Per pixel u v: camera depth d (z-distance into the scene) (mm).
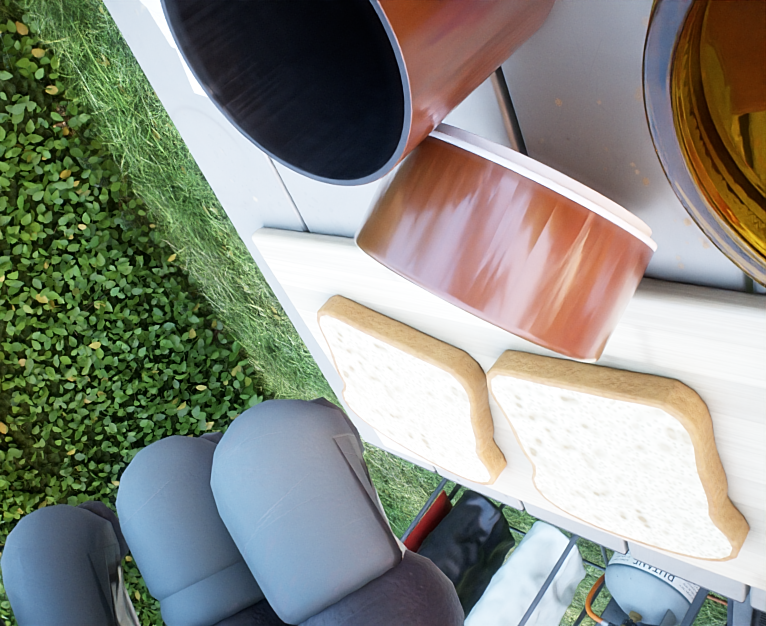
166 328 2496
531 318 180
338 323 377
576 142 225
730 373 235
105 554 73
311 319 430
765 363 220
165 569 65
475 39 158
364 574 54
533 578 1662
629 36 186
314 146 200
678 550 315
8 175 2031
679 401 250
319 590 54
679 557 347
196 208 2264
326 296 395
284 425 59
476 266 179
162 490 67
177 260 2663
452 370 335
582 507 347
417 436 417
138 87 1968
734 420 249
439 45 148
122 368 2427
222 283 2543
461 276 180
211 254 2459
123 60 1870
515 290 179
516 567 1689
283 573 55
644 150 210
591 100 210
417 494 2845
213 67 197
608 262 182
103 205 2321
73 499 2413
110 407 2477
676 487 280
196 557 65
